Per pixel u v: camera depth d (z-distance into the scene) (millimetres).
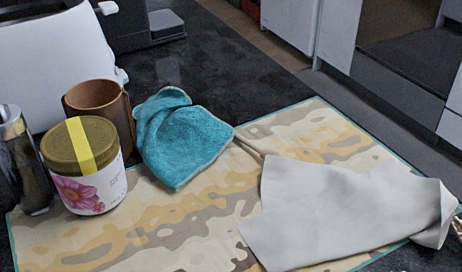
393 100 2029
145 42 854
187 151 605
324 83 2407
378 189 531
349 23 2122
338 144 624
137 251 484
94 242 496
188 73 791
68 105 540
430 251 479
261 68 800
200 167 571
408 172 574
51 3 623
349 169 583
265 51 2713
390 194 531
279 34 2663
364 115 2165
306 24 2389
